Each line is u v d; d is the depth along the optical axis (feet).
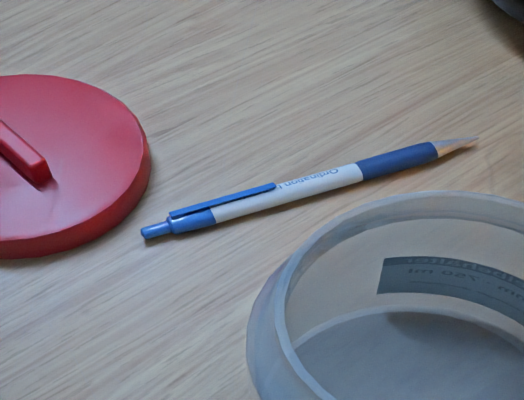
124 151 1.518
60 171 1.501
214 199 1.498
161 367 1.400
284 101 1.635
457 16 1.725
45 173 1.476
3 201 1.476
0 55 1.694
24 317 1.442
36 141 1.530
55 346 1.418
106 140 1.529
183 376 1.393
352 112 1.622
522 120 1.610
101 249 1.498
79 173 1.499
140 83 1.658
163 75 1.666
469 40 1.697
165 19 1.729
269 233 1.509
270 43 1.698
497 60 1.674
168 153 1.585
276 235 1.507
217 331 1.427
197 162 1.576
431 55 1.681
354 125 1.608
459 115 1.616
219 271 1.477
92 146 1.524
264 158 1.578
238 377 1.391
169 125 1.613
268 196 1.506
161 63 1.679
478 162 1.569
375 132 1.601
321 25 1.718
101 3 1.751
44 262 1.488
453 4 1.740
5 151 1.486
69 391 1.383
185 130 1.608
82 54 1.692
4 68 1.679
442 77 1.656
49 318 1.441
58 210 1.466
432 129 1.603
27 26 1.726
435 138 1.593
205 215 1.490
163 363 1.403
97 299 1.456
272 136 1.599
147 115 1.624
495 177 1.554
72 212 1.464
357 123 1.610
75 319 1.440
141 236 1.509
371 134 1.599
